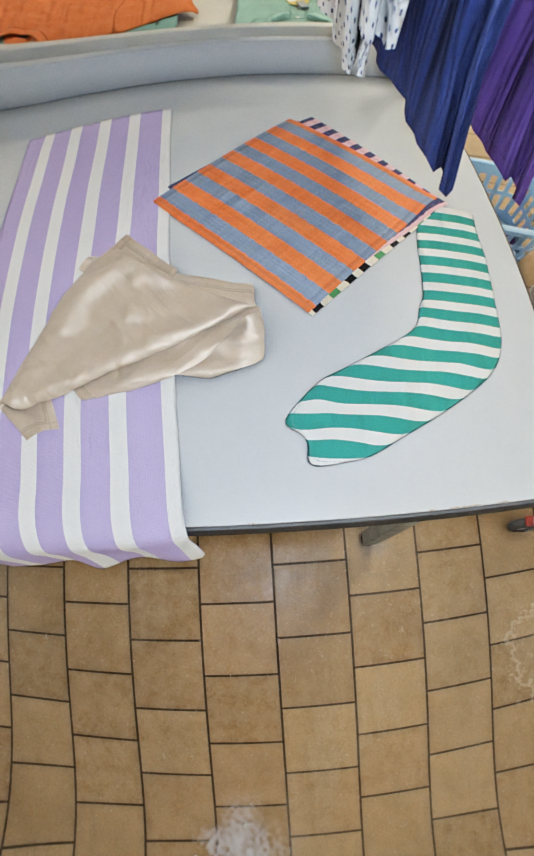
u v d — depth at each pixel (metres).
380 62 0.423
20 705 1.083
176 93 0.634
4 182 0.565
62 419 0.433
